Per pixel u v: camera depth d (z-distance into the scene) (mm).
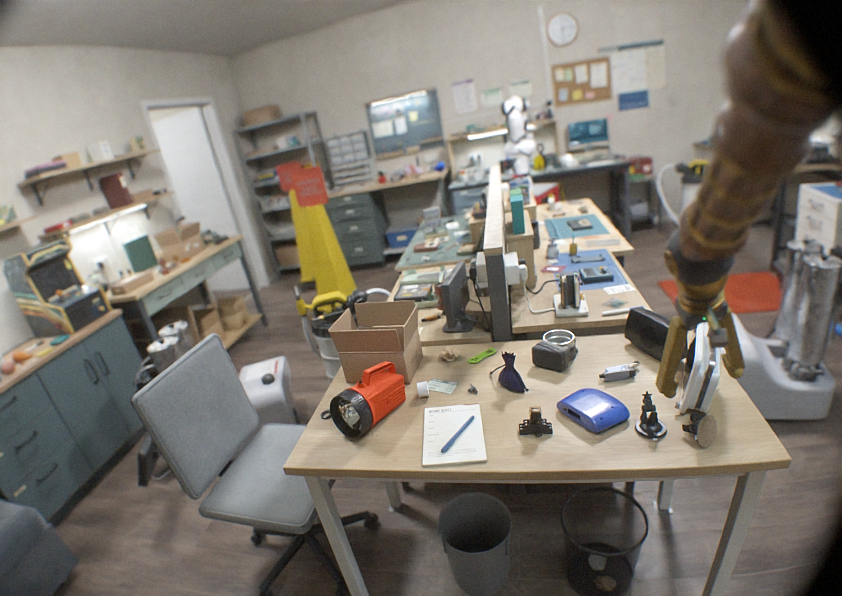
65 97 2753
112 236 3128
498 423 1091
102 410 2397
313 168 2928
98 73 3023
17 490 1860
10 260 2182
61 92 2720
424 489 1899
